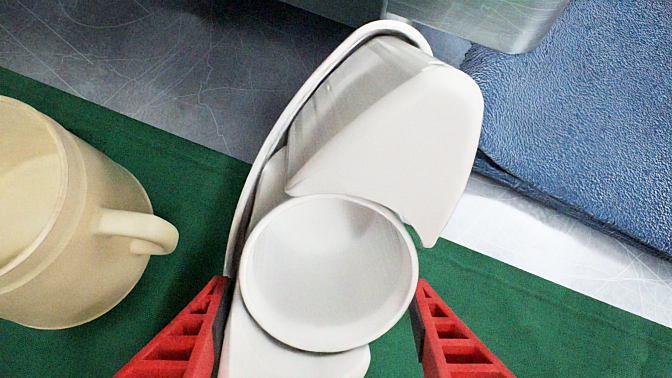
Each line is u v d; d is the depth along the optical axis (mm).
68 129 276
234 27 313
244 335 152
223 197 281
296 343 161
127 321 261
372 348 260
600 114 287
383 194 135
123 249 242
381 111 120
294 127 190
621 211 270
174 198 280
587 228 281
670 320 268
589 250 278
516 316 266
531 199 285
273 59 307
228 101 299
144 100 298
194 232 275
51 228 191
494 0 196
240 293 163
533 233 280
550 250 277
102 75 302
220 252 272
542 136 280
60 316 239
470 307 267
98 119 292
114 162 262
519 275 272
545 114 284
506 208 283
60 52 306
